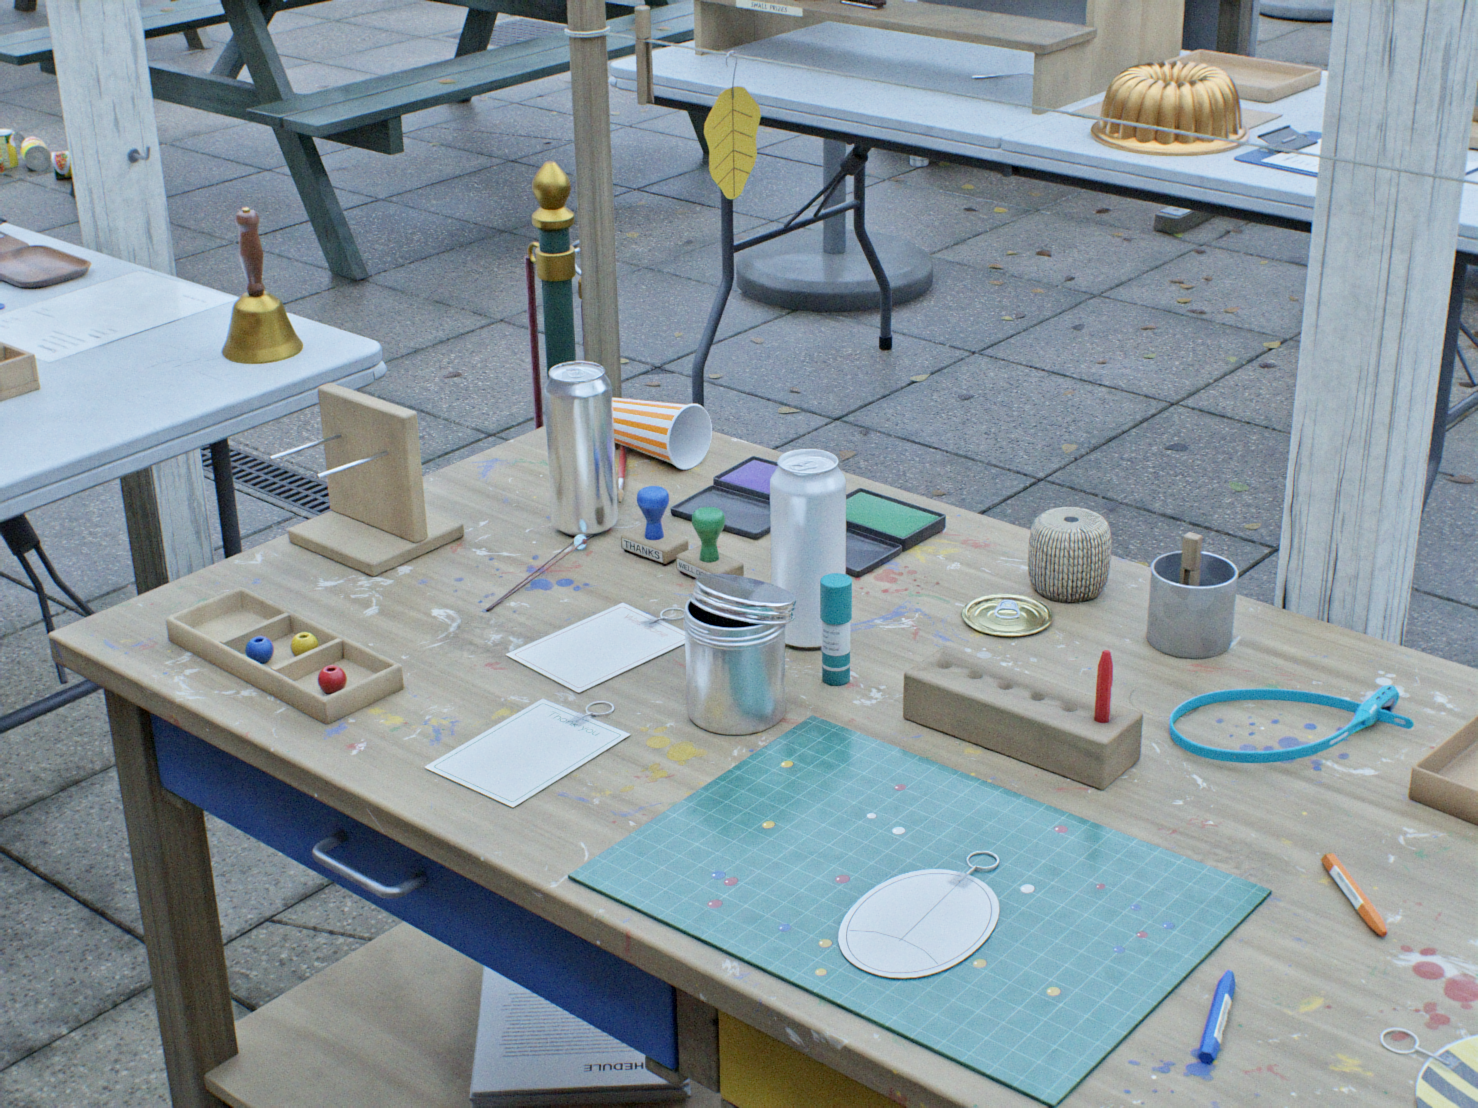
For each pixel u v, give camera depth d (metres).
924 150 3.740
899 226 5.640
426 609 2.001
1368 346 1.872
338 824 1.821
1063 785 1.702
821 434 4.359
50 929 2.854
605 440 2.096
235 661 1.880
